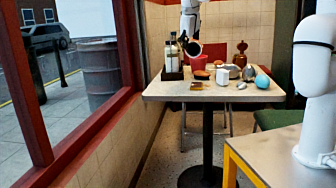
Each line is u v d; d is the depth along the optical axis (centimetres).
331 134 55.5
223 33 247.1
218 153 171.8
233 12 237.3
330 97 53.8
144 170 158.9
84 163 82.9
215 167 153.6
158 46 215.6
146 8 171.3
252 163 64.0
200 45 97.6
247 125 210.9
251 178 63.8
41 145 69.2
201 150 177.2
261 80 88.1
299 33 49.3
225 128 208.2
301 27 48.6
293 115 120.6
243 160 66.9
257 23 236.2
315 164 58.7
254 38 242.3
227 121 221.8
